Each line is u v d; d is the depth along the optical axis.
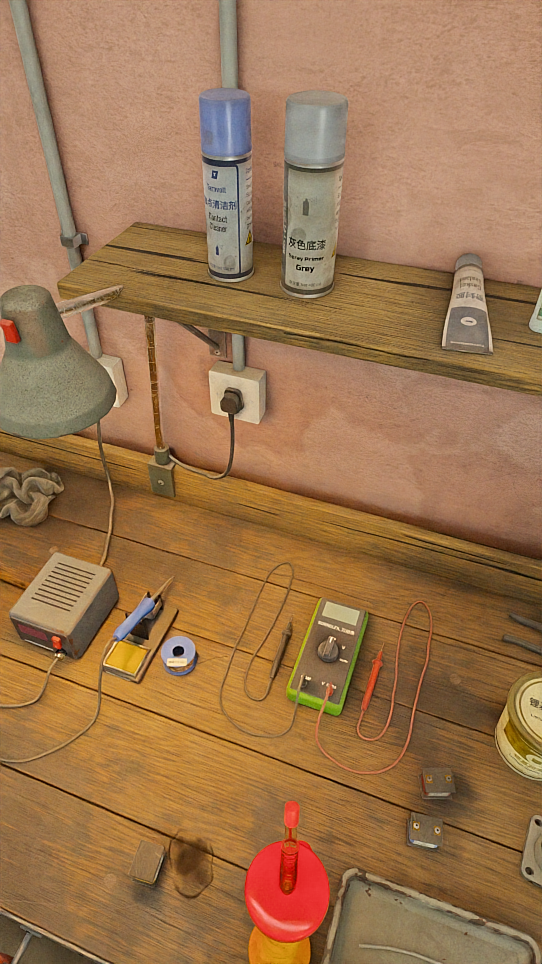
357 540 1.097
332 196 0.644
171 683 0.938
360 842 0.786
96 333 1.033
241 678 0.944
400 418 0.949
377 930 0.717
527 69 0.609
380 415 0.958
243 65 0.696
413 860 0.772
